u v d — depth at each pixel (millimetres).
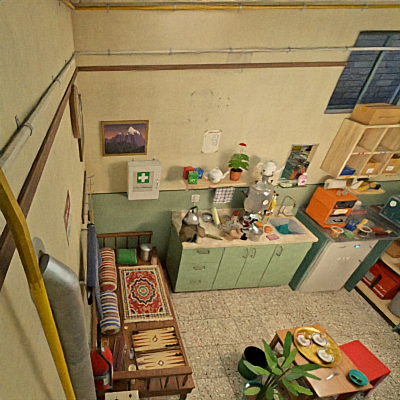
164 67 2047
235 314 2930
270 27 1948
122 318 2435
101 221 2937
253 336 2721
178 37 1946
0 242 365
